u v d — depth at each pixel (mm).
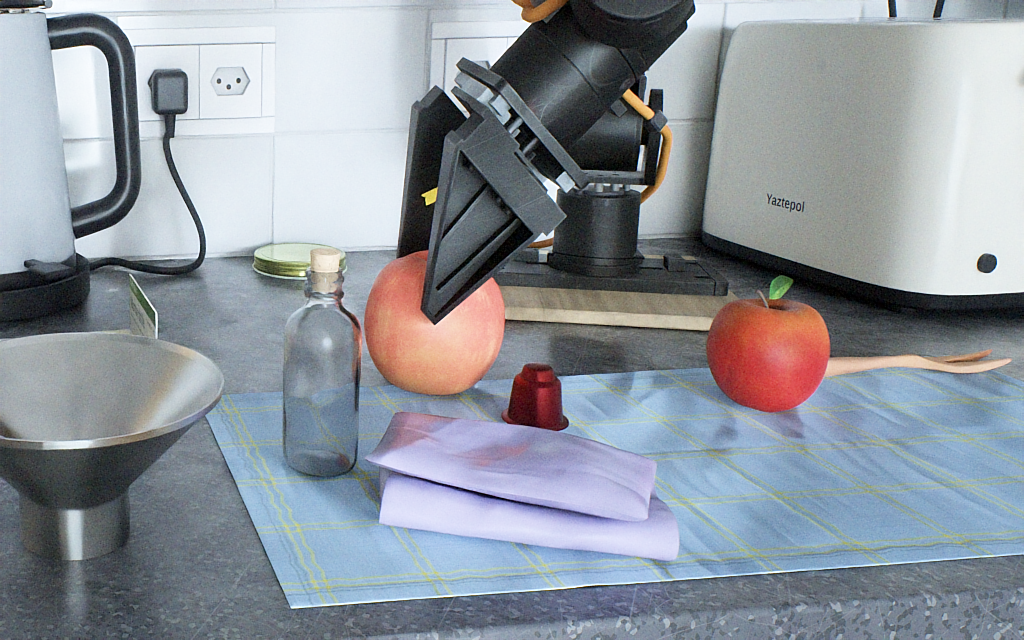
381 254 1005
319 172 1001
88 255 995
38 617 415
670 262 835
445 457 482
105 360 526
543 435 494
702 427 583
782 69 879
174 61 956
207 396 466
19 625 410
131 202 877
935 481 512
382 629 402
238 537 474
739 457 543
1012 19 770
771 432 574
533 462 467
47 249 829
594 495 440
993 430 569
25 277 818
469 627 402
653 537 438
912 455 542
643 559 447
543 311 780
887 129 780
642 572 437
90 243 993
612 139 792
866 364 650
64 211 850
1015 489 502
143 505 507
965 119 742
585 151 804
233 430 592
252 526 484
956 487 506
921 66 756
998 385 635
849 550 450
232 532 479
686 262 864
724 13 1010
